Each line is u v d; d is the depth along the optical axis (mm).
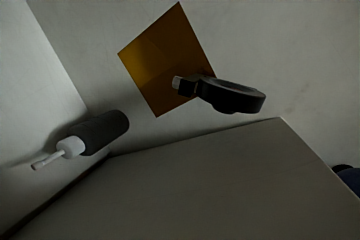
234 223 87
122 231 113
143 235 103
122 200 150
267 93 185
